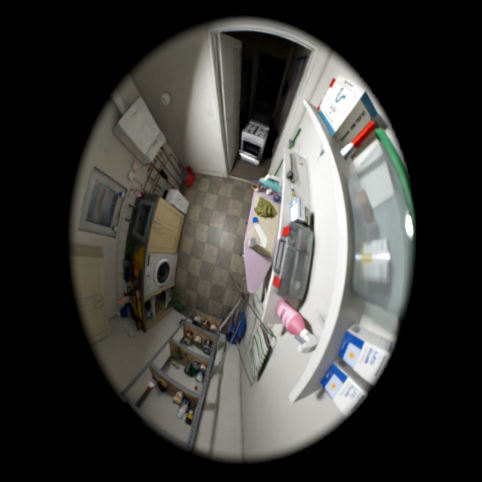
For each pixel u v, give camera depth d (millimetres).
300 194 460
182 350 651
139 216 829
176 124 736
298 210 379
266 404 197
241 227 1780
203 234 1732
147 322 779
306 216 422
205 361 656
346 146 97
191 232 1724
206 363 653
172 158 1286
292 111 488
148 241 814
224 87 458
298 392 59
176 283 1593
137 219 800
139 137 371
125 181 490
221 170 1698
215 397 403
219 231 1753
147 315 805
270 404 179
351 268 86
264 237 876
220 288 1641
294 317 262
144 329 623
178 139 996
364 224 102
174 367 519
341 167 113
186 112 612
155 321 921
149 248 856
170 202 1265
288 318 280
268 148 2063
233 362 965
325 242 309
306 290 372
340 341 70
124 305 548
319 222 365
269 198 929
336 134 118
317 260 344
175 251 1513
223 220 1779
